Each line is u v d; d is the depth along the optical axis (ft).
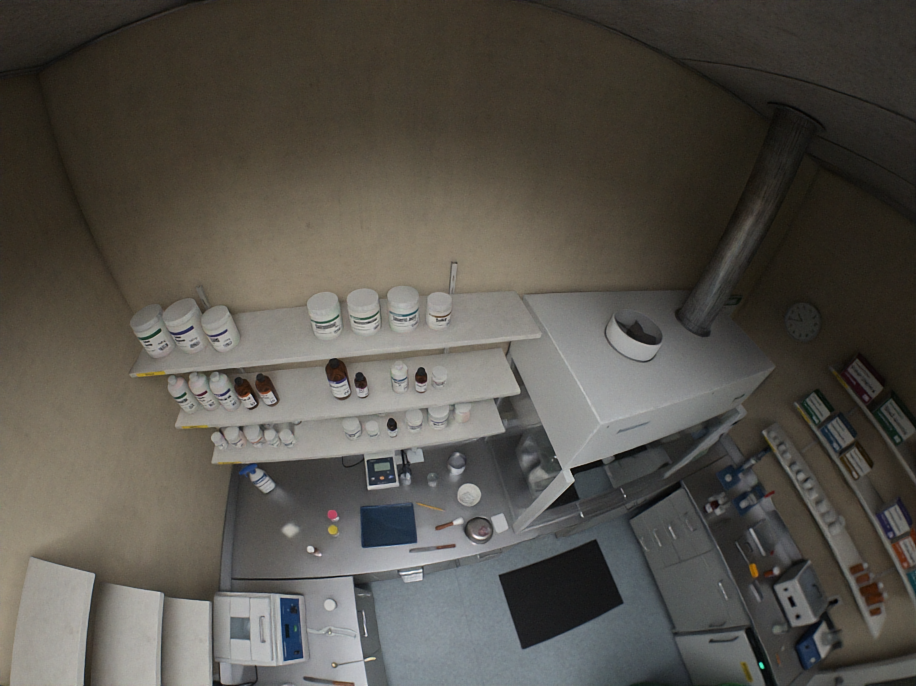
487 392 3.833
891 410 2.114
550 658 4.981
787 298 4.443
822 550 3.193
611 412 2.574
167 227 2.195
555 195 3.038
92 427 1.820
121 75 1.167
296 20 1.458
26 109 0.737
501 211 3.056
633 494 5.300
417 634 5.312
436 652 5.046
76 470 1.511
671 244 3.855
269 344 2.737
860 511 2.628
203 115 1.704
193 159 1.907
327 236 2.806
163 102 1.488
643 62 2.093
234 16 1.272
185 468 3.281
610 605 5.824
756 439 5.258
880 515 1.995
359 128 2.201
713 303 3.291
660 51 1.956
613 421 2.532
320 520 4.548
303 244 2.790
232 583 3.468
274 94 1.807
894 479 2.111
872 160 1.332
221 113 1.753
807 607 2.647
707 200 3.408
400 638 5.203
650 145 2.758
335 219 2.711
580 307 3.701
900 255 2.073
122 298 2.412
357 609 3.980
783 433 4.508
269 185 2.307
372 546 4.326
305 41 1.594
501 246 3.356
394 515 4.791
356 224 2.803
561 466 3.176
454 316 3.280
